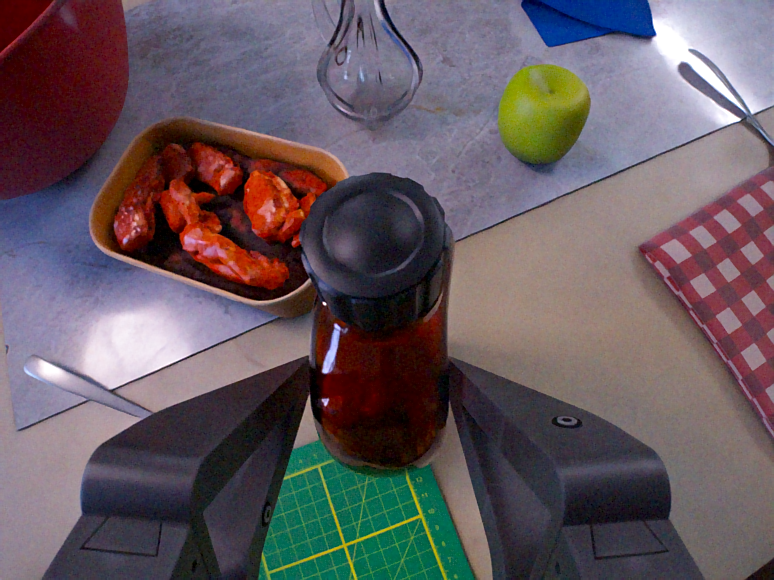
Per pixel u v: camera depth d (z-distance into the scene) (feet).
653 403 0.912
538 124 0.956
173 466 0.222
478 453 0.371
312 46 1.311
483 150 1.147
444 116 1.192
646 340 0.960
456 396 0.427
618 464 0.226
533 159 1.055
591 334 0.972
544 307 0.999
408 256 0.287
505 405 0.316
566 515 0.217
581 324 0.981
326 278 0.284
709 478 0.850
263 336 1.006
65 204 1.155
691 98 1.187
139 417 0.940
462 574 0.810
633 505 0.218
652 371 0.936
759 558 0.786
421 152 1.153
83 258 1.092
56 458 0.925
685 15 1.312
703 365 0.933
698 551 0.802
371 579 0.815
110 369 0.986
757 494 0.830
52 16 0.741
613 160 1.121
